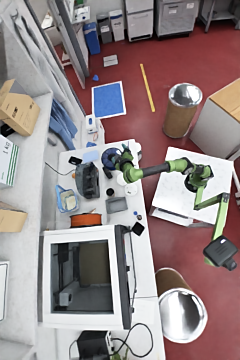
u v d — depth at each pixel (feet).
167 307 3.453
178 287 3.649
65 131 4.482
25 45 3.106
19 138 2.236
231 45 9.185
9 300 1.463
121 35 10.842
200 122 5.932
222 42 9.410
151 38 10.652
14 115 1.868
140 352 2.609
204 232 5.779
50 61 3.956
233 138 4.937
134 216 3.553
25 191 1.891
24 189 1.903
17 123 1.930
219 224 1.877
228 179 3.498
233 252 1.312
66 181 4.160
